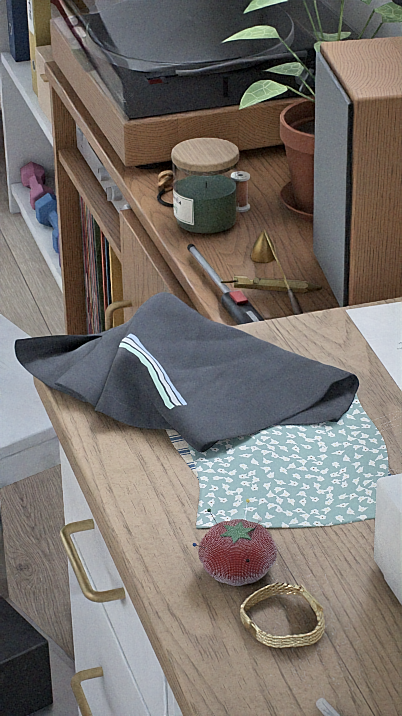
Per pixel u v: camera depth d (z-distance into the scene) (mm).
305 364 1684
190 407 1619
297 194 2206
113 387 1642
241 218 2209
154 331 1698
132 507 1527
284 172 2324
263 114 2327
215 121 2311
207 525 1501
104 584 1668
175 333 1708
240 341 1715
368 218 1906
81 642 1856
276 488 1546
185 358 1690
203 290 2049
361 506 1520
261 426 1626
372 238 1919
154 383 1630
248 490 1544
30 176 3653
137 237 2225
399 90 1851
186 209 2150
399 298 1838
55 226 3453
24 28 3477
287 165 2342
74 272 2854
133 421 1633
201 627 1386
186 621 1393
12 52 3522
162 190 2273
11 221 3711
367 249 1925
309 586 1428
